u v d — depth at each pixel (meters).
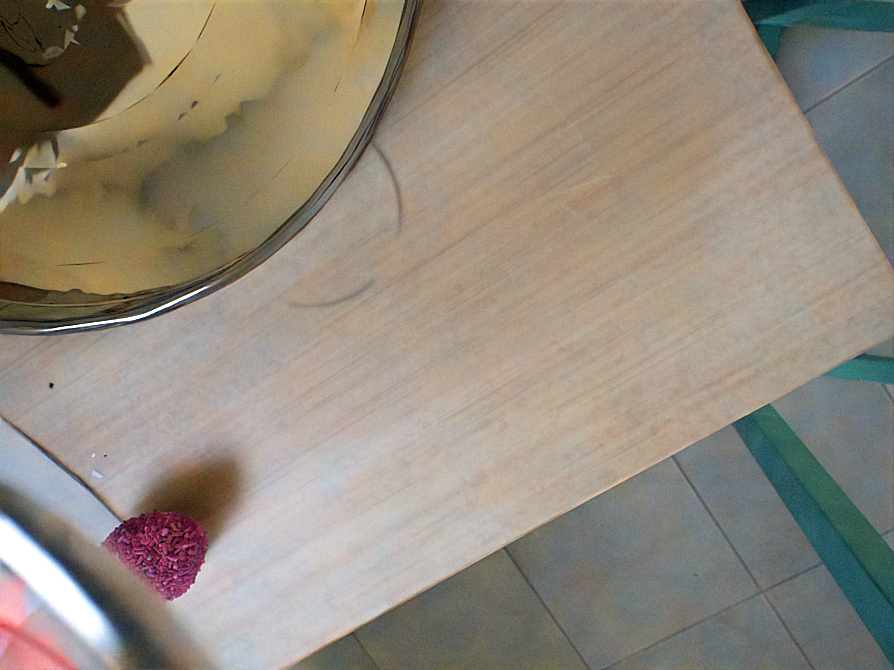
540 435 0.338
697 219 0.310
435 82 0.307
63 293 0.340
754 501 1.289
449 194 0.317
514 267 0.322
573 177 0.311
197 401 0.349
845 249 0.308
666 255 0.315
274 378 0.343
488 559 1.360
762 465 0.781
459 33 0.302
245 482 0.357
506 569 1.361
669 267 0.316
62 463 0.362
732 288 0.316
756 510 1.293
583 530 1.330
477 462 0.344
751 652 1.356
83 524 0.366
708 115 0.301
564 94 0.303
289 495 0.356
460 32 0.301
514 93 0.305
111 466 0.361
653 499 1.305
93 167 0.325
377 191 0.319
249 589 0.370
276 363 0.341
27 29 0.314
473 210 0.317
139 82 0.315
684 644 1.364
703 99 0.300
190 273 0.333
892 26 0.981
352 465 0.350
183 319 0.340
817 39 1.115
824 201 0.305
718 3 0.291
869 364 1.084
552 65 0.301
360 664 1.434
